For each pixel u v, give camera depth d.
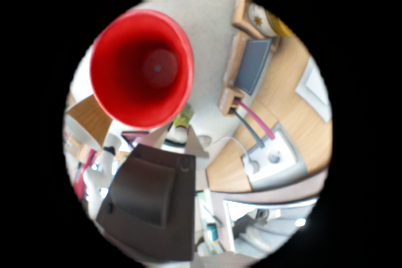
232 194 0.238
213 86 0.136
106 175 0.204
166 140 0.232
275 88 0.092
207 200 0.675
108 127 0.082
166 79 0.105
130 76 0.063
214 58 0.092
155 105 0.090
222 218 0.273
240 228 0.121
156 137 0.087
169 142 0.240
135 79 0.075
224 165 0.350
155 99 0.098
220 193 0.346
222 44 0.071
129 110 0.067
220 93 0.148
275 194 0.076
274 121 0.111
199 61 0.095
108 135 0.298
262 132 0.147
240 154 0.236
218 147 0.360
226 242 0.153
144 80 0.094
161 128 0.108
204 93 0.146
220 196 0.341
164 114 0.075
